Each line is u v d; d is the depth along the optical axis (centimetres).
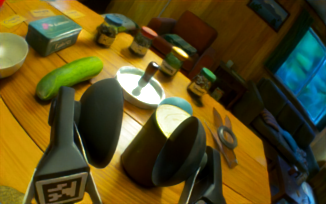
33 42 31.8
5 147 17.0
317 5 164.1
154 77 55.1
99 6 249.7
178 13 267.5
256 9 228.4
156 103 42.2
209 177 8.2
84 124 6.6
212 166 8.5
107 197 22.3
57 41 34.7
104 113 6.5
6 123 19.2
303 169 206.2
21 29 34.3
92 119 6.5
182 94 57.4
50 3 53.5
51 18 36.4
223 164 43.0
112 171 26.0
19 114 21.9
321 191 268.4
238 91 215.0
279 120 251.3
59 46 36.9
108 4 267.0
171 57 59.0
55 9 52.1
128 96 39.6
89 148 6.6
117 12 292.4
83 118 6.7
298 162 206.4
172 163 10.6
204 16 258.4
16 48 26.7
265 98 246.4
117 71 46.3
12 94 22.9
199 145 8.0
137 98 39.5
